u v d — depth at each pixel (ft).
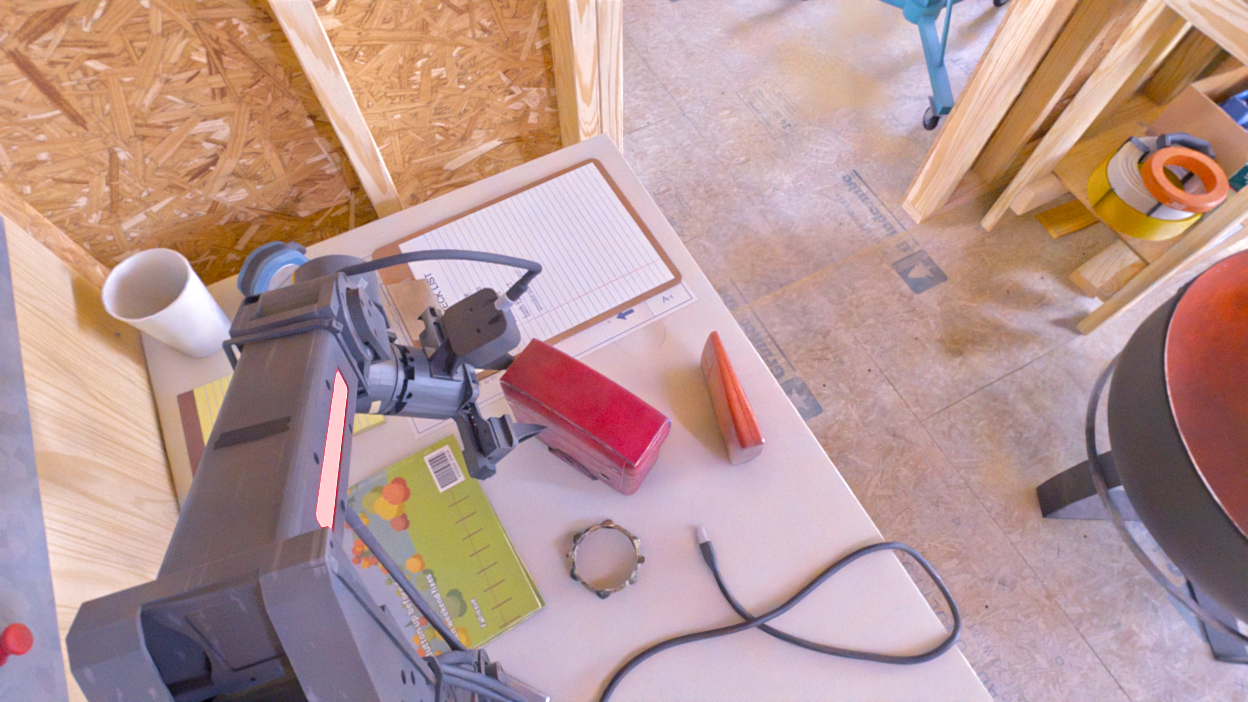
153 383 2.467
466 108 3.181
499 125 3.361
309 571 0.742
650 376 2.479
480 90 3.134
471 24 2.838
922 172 6.130
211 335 2.438
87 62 2.274
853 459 5.449
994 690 4.701
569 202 2.820
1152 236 5.477
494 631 2.062
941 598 4.974
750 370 2.490
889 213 6.553
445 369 1.741
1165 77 6.834
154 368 2.494
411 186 3.415
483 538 2.186
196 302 2.296
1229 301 4.828
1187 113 5.663
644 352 2.523
